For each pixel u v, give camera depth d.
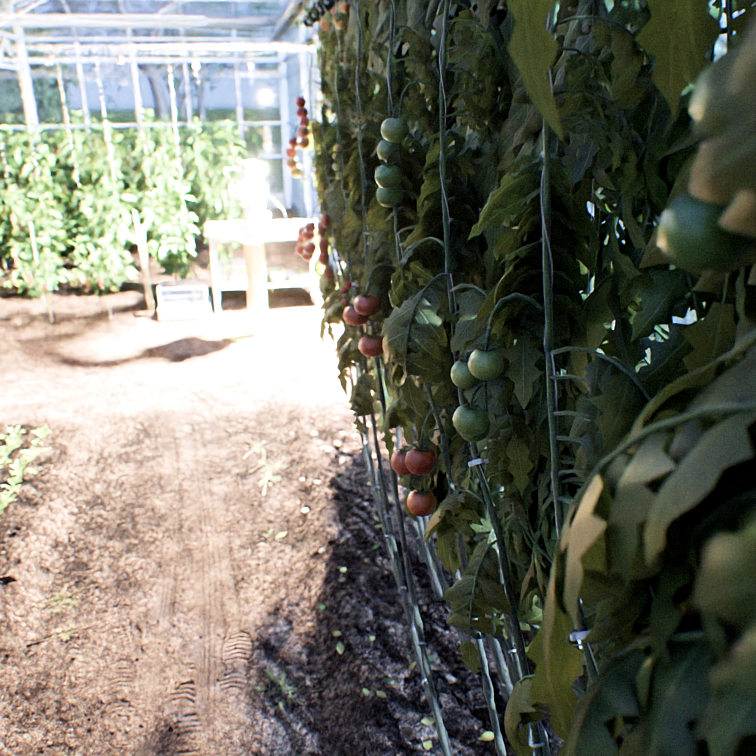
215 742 2.093
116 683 2.309
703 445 0.509
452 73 1.916
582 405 1.187
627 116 1.058
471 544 1.905
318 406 4.220
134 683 2.309
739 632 0.531
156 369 5.052
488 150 1.466
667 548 0.626
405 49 2.103
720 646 0.505
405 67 2.412
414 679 2.182
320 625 2.553
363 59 2.947
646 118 1.011
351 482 3.370
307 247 3.380
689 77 0.627
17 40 10.395
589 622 1.173
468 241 1.647
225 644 2.480
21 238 6.401
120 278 5.863
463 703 2.126
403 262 1.584
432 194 1.582
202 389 4.693
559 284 1.141
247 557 2.956
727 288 0.839
